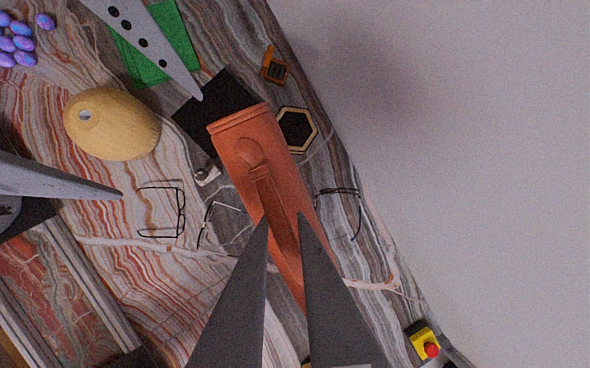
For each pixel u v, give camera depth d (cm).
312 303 12.5
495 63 21.3
